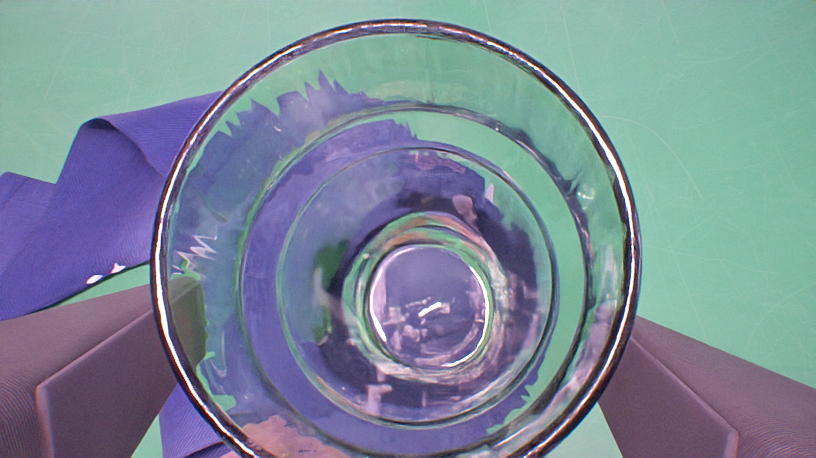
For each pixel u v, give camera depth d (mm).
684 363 74
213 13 580
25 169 482
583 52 523
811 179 438
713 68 505
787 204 427
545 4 562
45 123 509
